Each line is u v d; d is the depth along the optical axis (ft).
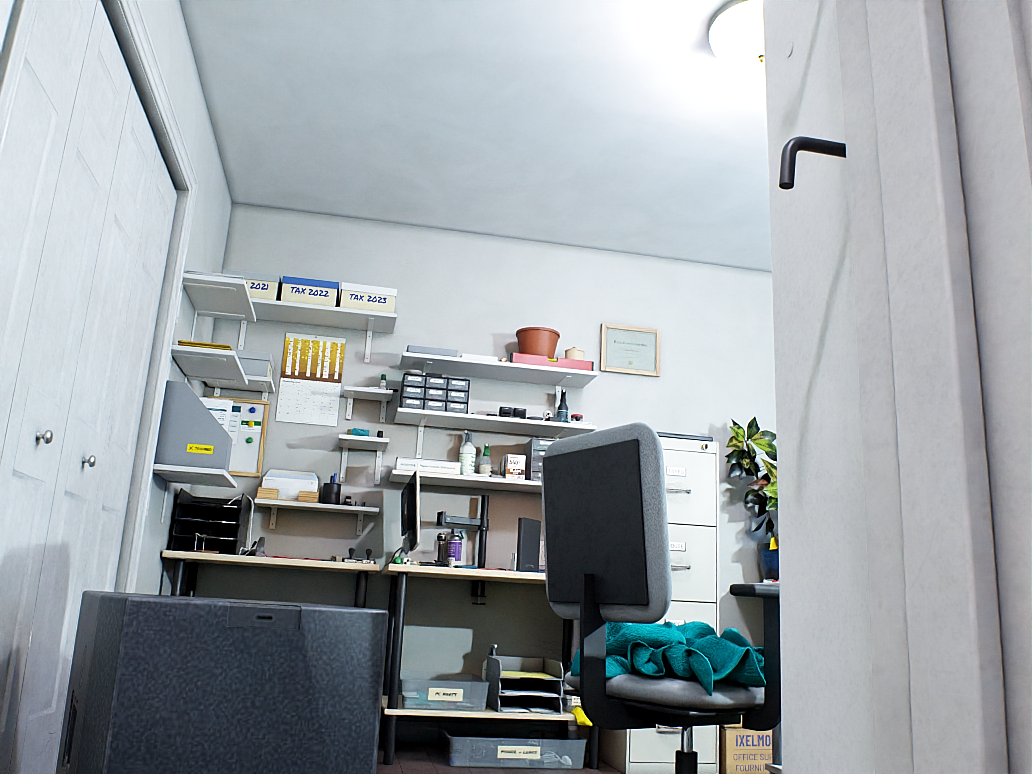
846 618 1.848
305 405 13.080
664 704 5.690
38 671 6.964
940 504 0.910
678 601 11.234
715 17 8.723
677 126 10.835
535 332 13.331
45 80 5.912
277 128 11.369
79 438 7.492
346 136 11.490
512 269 14.281
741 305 14.951
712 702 5.517
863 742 1.738
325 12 9.035
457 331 13.843
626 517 5.848
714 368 14.564
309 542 12.635
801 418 2.127
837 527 1.920
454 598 12.844
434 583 12.841
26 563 6.541
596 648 5.992
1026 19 0.914
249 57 9.865
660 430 14.111
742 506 14.073
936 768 0.870
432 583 12.835
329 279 13.639
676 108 10.447
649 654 5.966
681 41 9.204
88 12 6.591
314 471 12.891
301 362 13.226
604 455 6.097
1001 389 0.885
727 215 13.165
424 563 10.930
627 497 5.855
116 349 8.373
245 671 5.206
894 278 1.032
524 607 13.011
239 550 11.625
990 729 0.820
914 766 0.904
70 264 6.846
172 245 10.133
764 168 11.722
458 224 14.000
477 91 10.327
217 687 5.108
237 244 13.486
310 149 11.871
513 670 11.979
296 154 12.024
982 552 0.864
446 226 14.097
